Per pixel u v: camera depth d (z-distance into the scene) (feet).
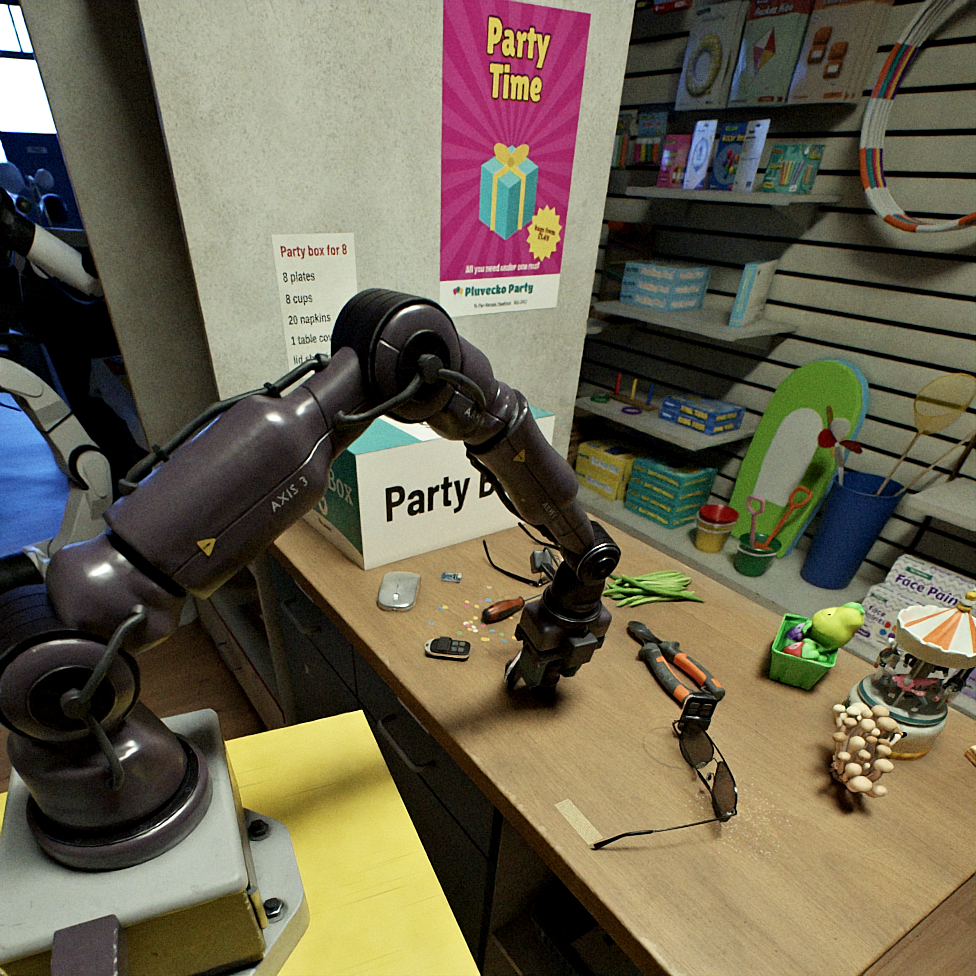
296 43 2.905
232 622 6.339
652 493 9.652
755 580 8.505
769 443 8.677
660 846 2.083
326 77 3.032
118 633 1.194
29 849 1.498
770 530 8.960
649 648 2.816
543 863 3.114
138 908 1.392
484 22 3.239
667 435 8.892
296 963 1.897
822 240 7.669
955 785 2.322
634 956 1.878
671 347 9.870
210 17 2.711
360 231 3.489
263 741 2.620
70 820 1.388
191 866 1.472
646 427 9.146
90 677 1.180
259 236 3.255
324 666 3.957
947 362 7.063
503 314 4.229
